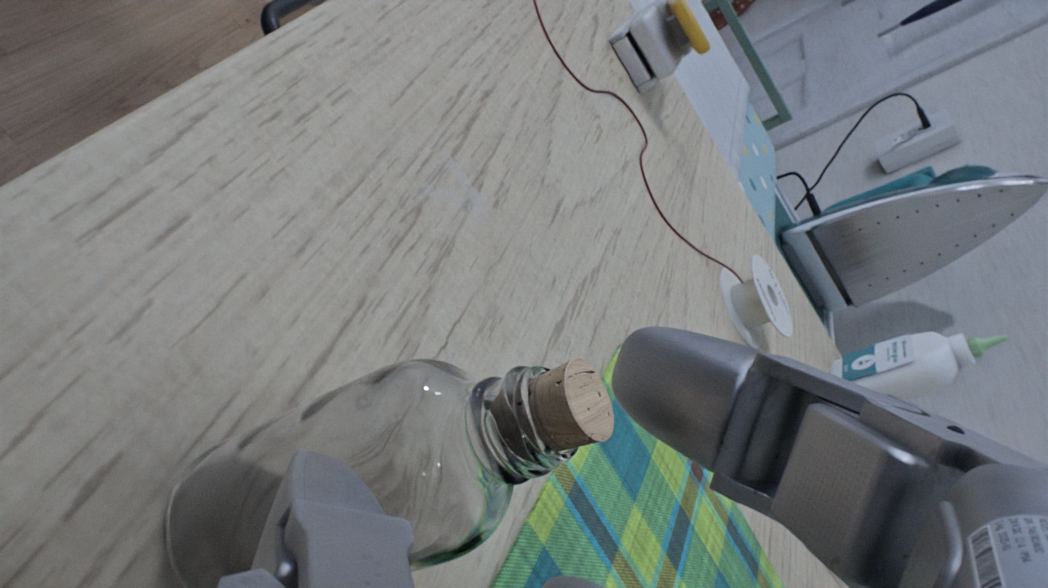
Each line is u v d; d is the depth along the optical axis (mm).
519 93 410
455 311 296
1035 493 81
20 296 172
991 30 1549
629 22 574
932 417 133
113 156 204
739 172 862
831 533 117
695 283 515
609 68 538
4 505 155
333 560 84
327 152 271
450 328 289
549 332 345
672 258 498
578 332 365
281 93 264
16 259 174
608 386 364
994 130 1254
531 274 351
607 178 462
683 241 527
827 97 1761
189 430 192
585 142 456
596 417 142
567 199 409
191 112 230
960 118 1345
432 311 285
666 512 363
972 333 933
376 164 291
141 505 176
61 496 164
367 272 265
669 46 564
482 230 332
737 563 403
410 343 269
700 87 871
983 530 75
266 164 246
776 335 617
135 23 1419
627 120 528
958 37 1611
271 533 96
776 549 457
